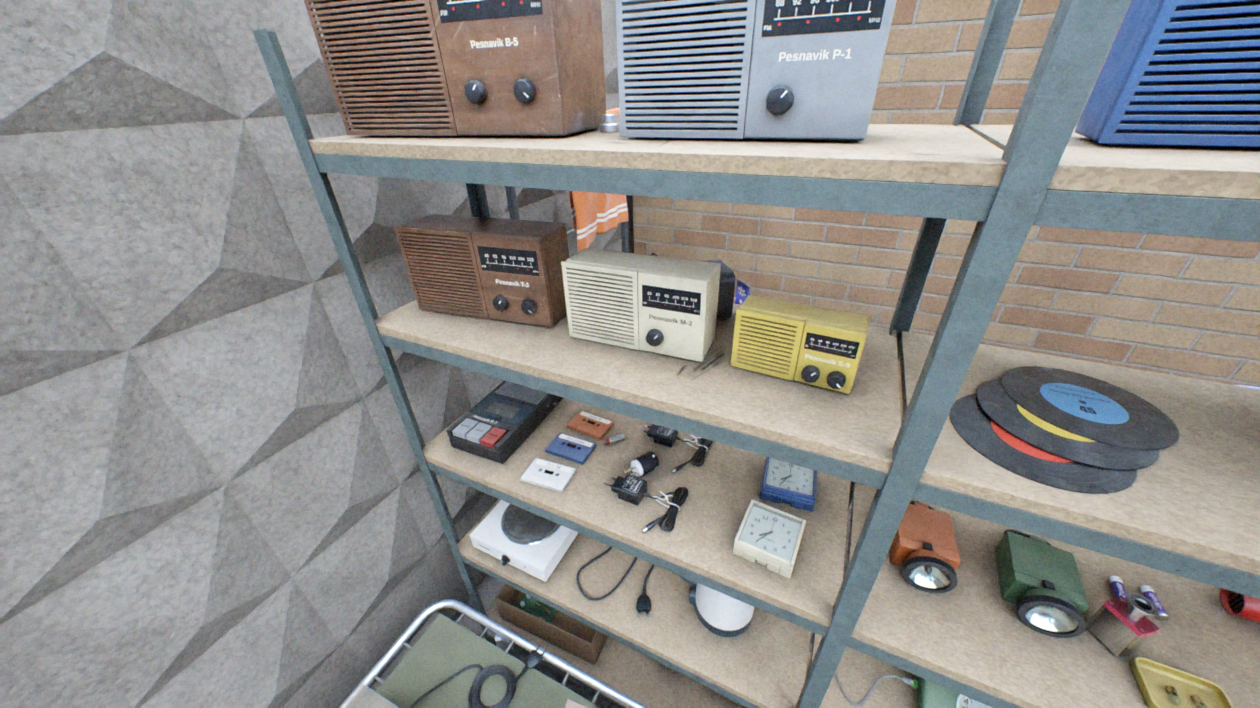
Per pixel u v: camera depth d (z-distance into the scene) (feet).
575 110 1.997
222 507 2.785
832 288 6.097
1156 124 1.220
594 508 2.890
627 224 7.051
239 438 2.772
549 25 1.735
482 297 2.701
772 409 1.957
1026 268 5.054
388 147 2.019
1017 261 5.059
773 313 2.046
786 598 2.354
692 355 2.274
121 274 2.178
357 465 3.533
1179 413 1.858
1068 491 1.531
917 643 2.150
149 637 2.542
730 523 2.762
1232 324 4.535
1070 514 1.475
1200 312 4.596
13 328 1.902
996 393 1.982
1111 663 2.054
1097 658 2.073
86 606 2.311
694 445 3.364
